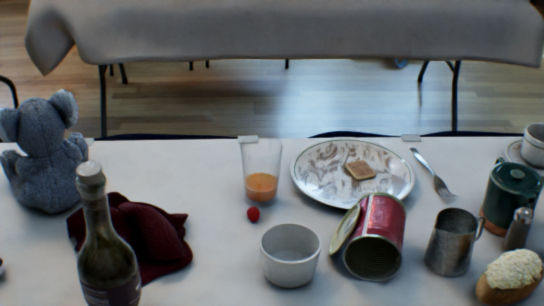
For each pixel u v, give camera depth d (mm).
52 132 1001
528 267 864
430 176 1174
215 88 3032
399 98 3003
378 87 3092
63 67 3209
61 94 1016
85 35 2147
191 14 2171
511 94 3094
